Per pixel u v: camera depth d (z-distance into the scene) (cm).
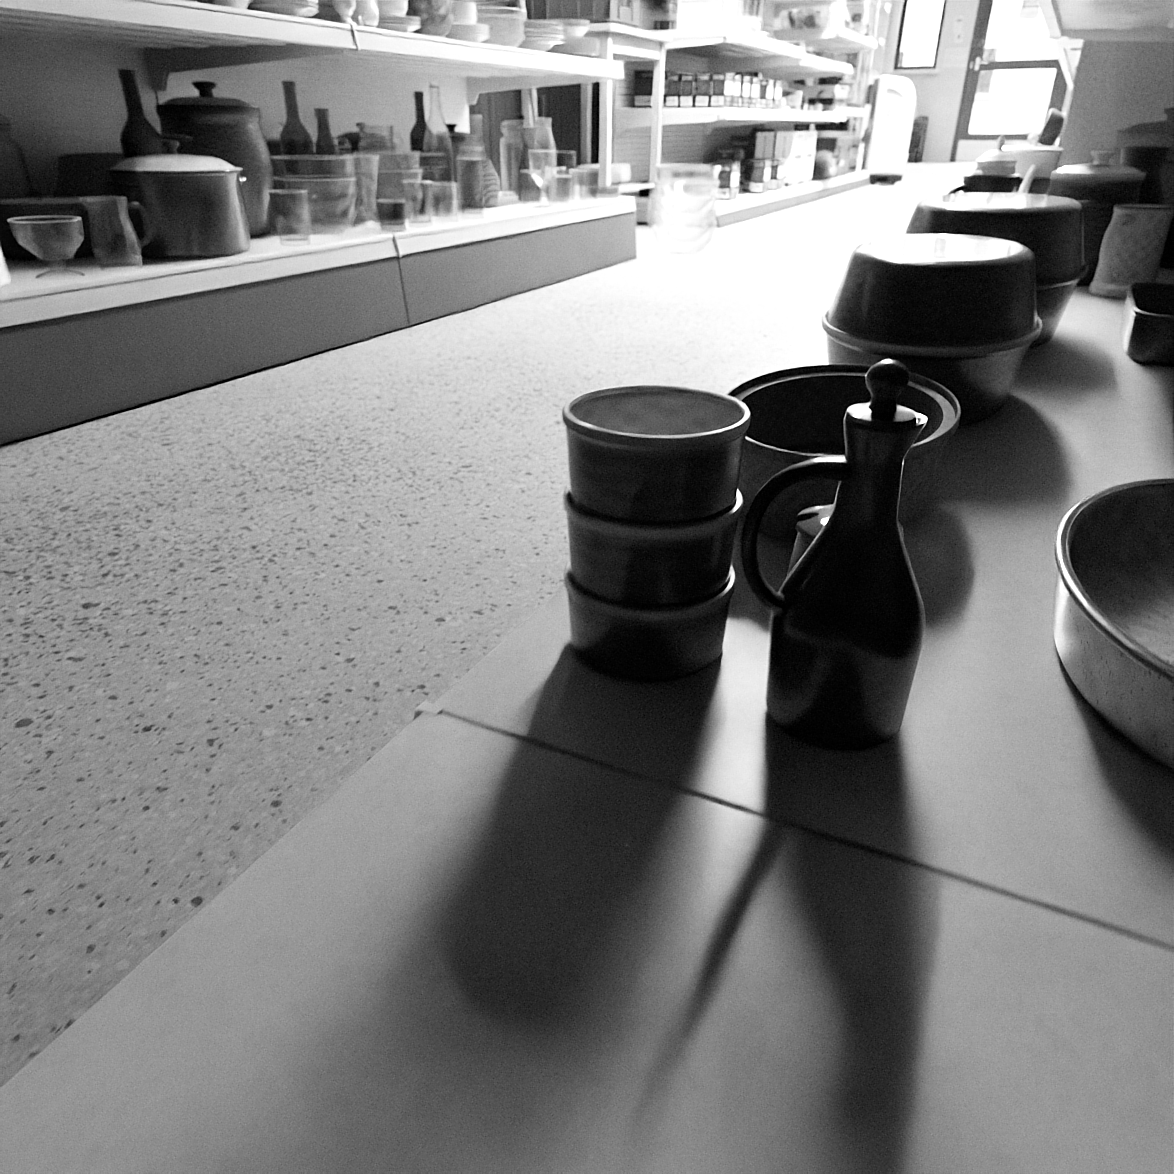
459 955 30.9
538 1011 29.0
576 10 328.1
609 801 37.9
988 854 35.3
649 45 360.2
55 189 191.8
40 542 99.0
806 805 37.8
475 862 34.8
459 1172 24.6
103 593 88.4
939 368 79.4
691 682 46.1
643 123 396.9
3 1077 43.8
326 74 252.4
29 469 119.6
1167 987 30.0
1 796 61.8
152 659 77.5
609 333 199.9
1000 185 167.3
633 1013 28.9
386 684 74.2
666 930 31.9
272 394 153.4
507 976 30.2
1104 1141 25.5
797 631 39.2
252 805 61.0
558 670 47.0
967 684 46.1
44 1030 46.0
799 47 456.1
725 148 503.1
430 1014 28.9
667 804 37.8
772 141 497.8
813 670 39.2
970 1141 25.4
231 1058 27.5
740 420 43.2
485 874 34.2
